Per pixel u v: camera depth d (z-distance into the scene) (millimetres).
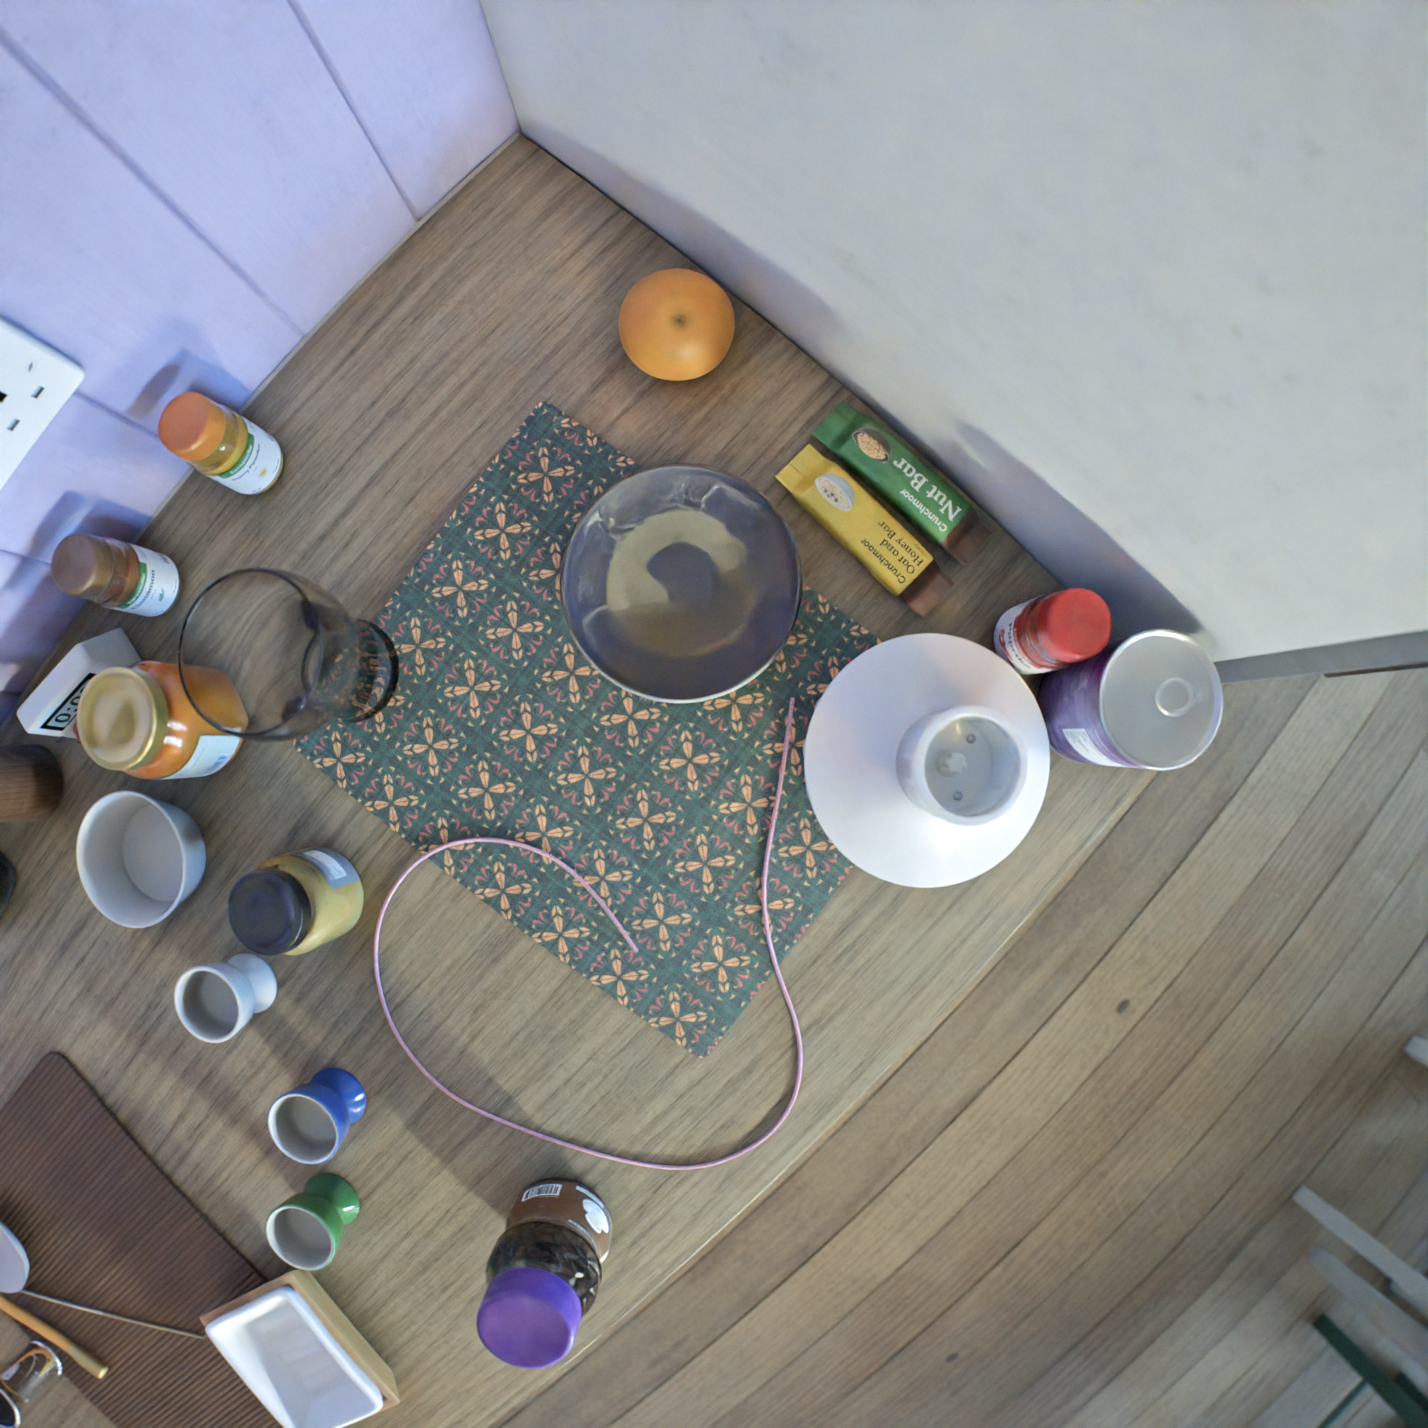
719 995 572
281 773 579
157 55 319
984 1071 1461
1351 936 1469
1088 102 244
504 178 593
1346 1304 1442
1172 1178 1454
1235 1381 1436
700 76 386
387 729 577
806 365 589
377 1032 573
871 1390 1438
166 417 484
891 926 576
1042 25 228
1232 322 278
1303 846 1476
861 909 577
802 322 555
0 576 481
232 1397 557
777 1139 571
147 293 434
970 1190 1454
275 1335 536
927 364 482
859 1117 1458
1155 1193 1453
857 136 348
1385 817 1477
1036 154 283
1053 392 409
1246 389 300
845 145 360
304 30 377
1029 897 577
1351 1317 1440
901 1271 1448
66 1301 558
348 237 543
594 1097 572
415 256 591
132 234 393
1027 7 226
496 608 580
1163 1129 1457
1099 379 371
